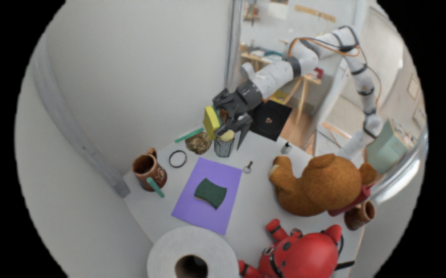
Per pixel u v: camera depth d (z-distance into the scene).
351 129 1.962
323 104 1.540
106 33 0.199
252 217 0.389
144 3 0.216
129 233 0.237
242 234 0.354
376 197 0.346
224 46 0.504
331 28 1.155
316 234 0.174
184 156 0.529
